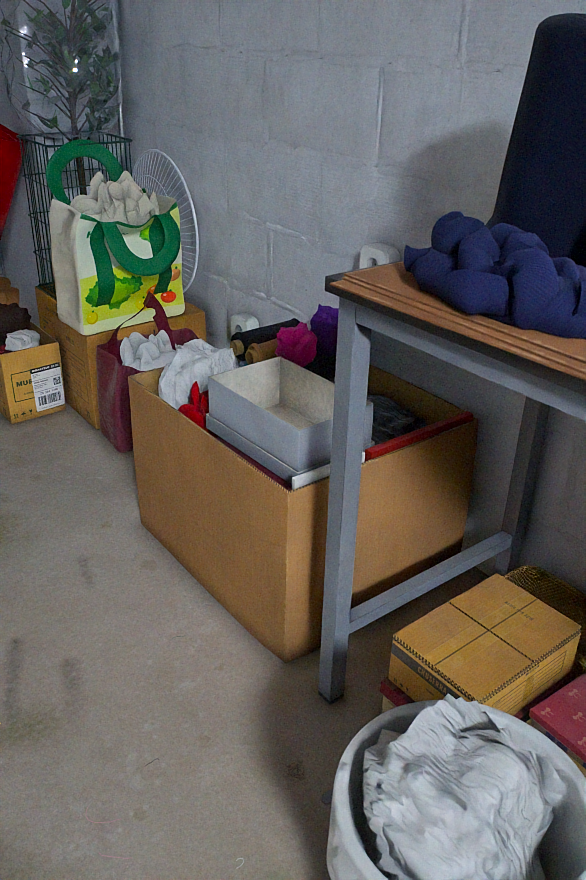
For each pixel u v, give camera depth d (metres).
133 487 2.040
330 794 1.236
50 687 1.425
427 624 1.299
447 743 0.846
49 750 1.302
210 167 2.198
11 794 1.227
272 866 1.132
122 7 2.342
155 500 1.767
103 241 2.124
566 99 0.982
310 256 1.945
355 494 1.203
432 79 1.492
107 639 1.538
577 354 0.792
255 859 1.141
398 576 1.597
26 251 2.721
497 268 0.852
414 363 1.749
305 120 1.819
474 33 1.390
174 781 1.255
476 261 0.862
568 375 0.783
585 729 1.201
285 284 2.065
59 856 1.138
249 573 1.485
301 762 1.293
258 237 2.103
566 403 0.813
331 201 1.824
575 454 1.465
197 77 2.125
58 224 2.115
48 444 2.235
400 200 1.647
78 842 1.158
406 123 1.575
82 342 2.214
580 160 1.017
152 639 1.541
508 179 1.045
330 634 1.331
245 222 2.132
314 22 1.707
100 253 2.113
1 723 1.350
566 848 0.874
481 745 0.821
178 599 1.649
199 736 1.335
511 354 0.833
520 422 1.551
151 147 2.436
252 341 1.803
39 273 2.675
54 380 2.369
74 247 2.060
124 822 1.189
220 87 2.052
